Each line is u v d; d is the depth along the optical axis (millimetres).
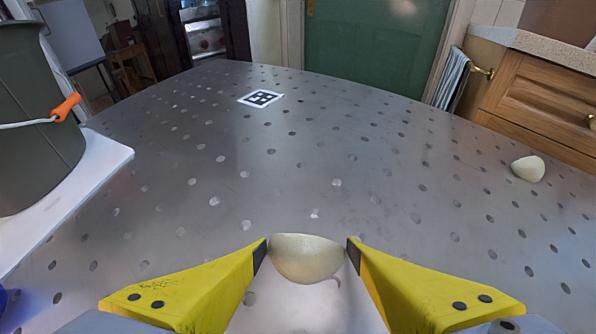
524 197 185
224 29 986
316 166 244
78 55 1190
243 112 351
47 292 108
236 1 825
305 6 1093
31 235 145
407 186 216
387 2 831
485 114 355
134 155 269
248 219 190
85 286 121
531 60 237
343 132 298
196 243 169
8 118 131
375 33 987
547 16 215
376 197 209
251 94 411
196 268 80
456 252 149
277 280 146
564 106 230
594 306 79
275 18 1031
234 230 181
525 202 179
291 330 117
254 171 240
